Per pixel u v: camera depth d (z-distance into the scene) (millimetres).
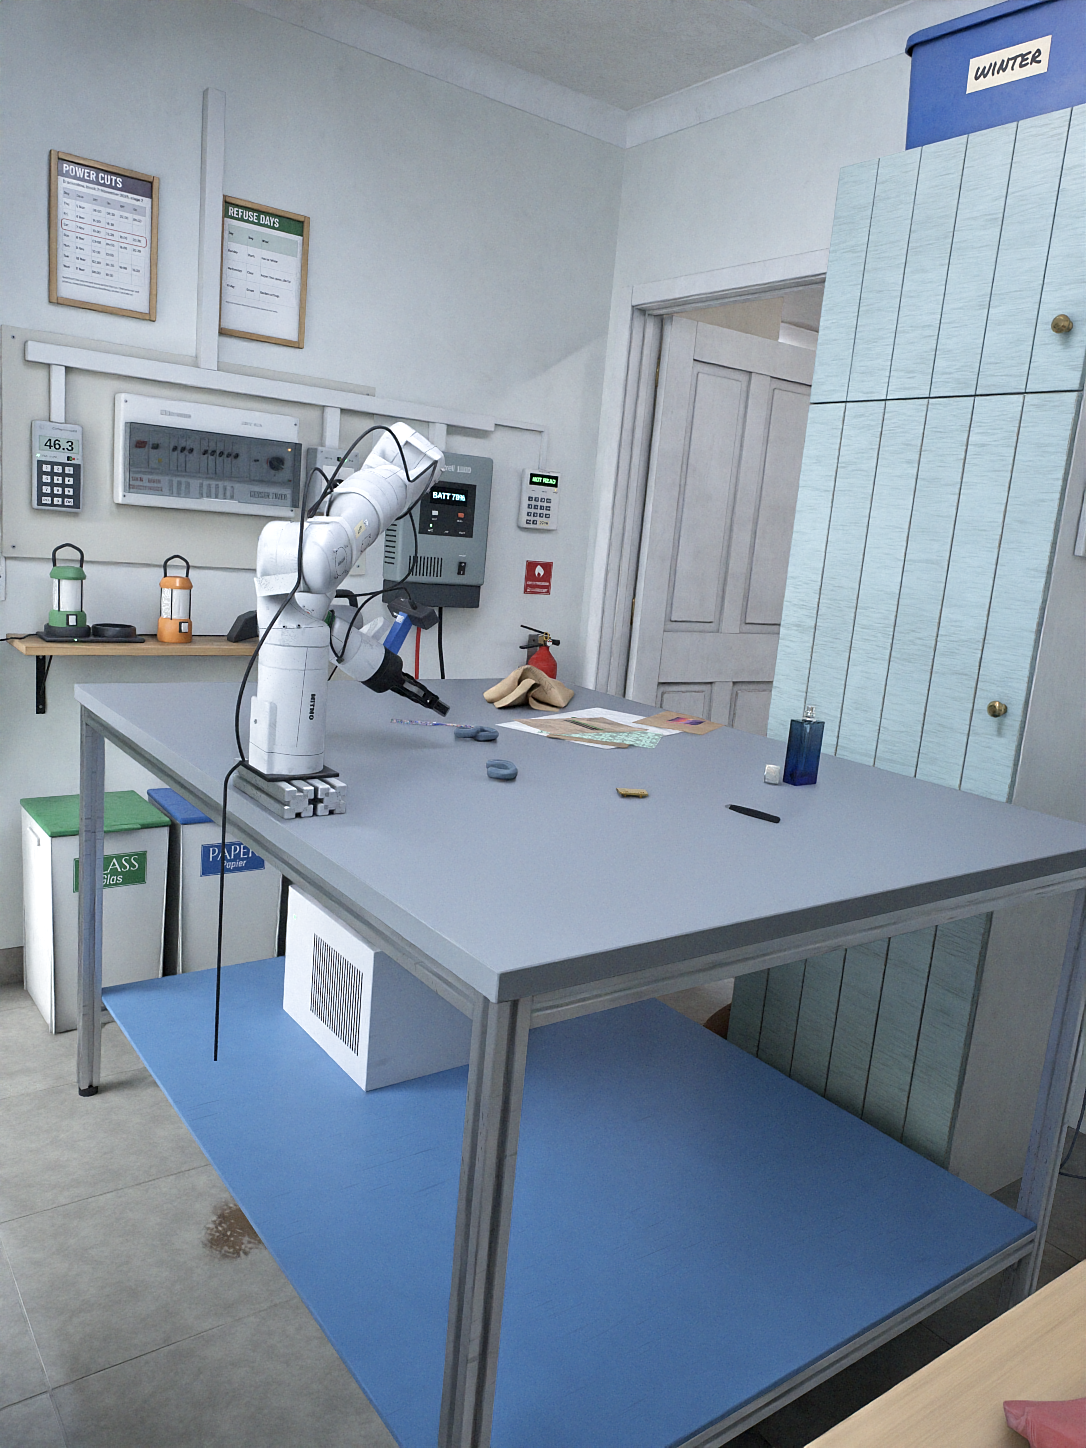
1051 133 1872
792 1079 2206
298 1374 1634
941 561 2075
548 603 3620
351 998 2041
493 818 1468
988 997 2088
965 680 2043
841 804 1737
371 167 2960
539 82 3151
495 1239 1050
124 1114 2273
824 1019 2346
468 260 3190
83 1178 2051
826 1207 1784
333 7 2779
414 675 3366
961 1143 2142
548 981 1004
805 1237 1701
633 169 3415
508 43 2929
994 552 1986
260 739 1421
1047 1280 2008
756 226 3014
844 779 1933
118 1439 1494
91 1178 2053
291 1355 1669
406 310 3105
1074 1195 2292
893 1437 500
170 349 2744
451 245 3148
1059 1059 1760
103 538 2725
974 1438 504
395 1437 1271
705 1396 1366
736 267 3062
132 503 2692
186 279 2734
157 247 2664
